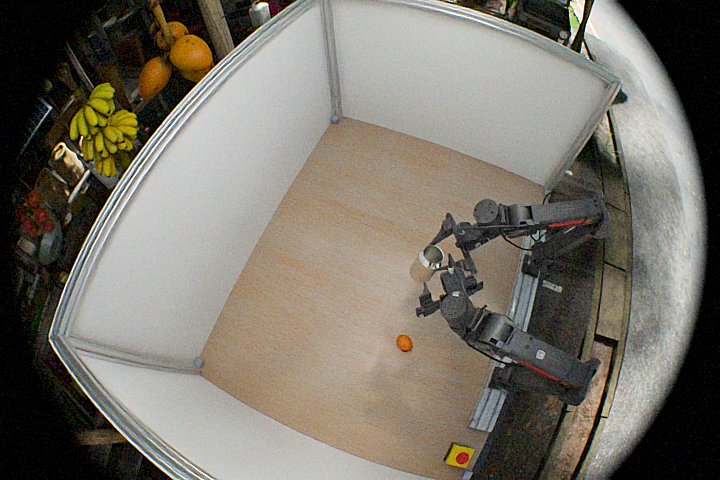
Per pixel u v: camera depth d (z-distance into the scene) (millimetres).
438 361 930
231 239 949
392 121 1274
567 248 784
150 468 1377
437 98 1066
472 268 765
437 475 763
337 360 946
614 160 2331
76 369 329
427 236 1110
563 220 645
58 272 1249
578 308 1763
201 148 674
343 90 1219
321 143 1302
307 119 1134
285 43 792
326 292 1040
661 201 2046
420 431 836
